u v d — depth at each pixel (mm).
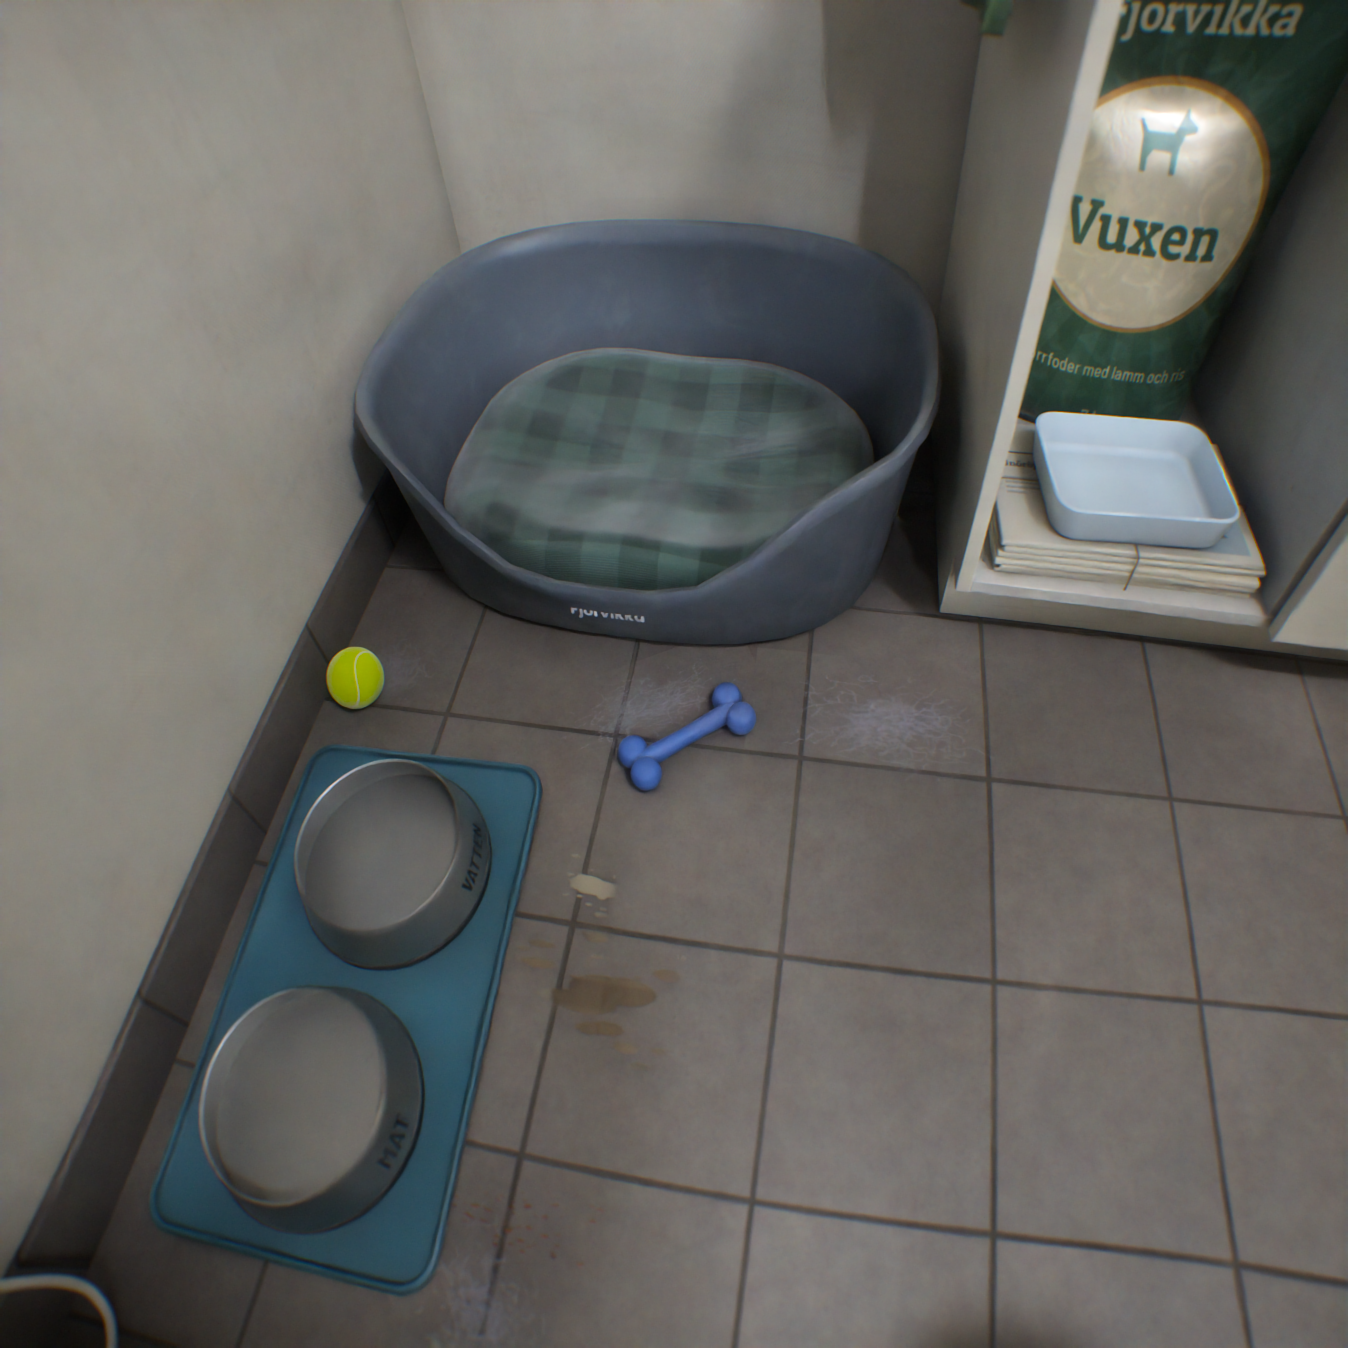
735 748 871
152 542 658
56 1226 586
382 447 837
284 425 824
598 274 1116
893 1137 649
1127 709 862
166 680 692
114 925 646
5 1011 543
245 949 771
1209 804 791
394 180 966
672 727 891
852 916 761
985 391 751
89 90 535
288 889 807
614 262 1103
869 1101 667
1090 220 789
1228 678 874
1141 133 731
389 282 992
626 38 916
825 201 1033
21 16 485
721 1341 574
